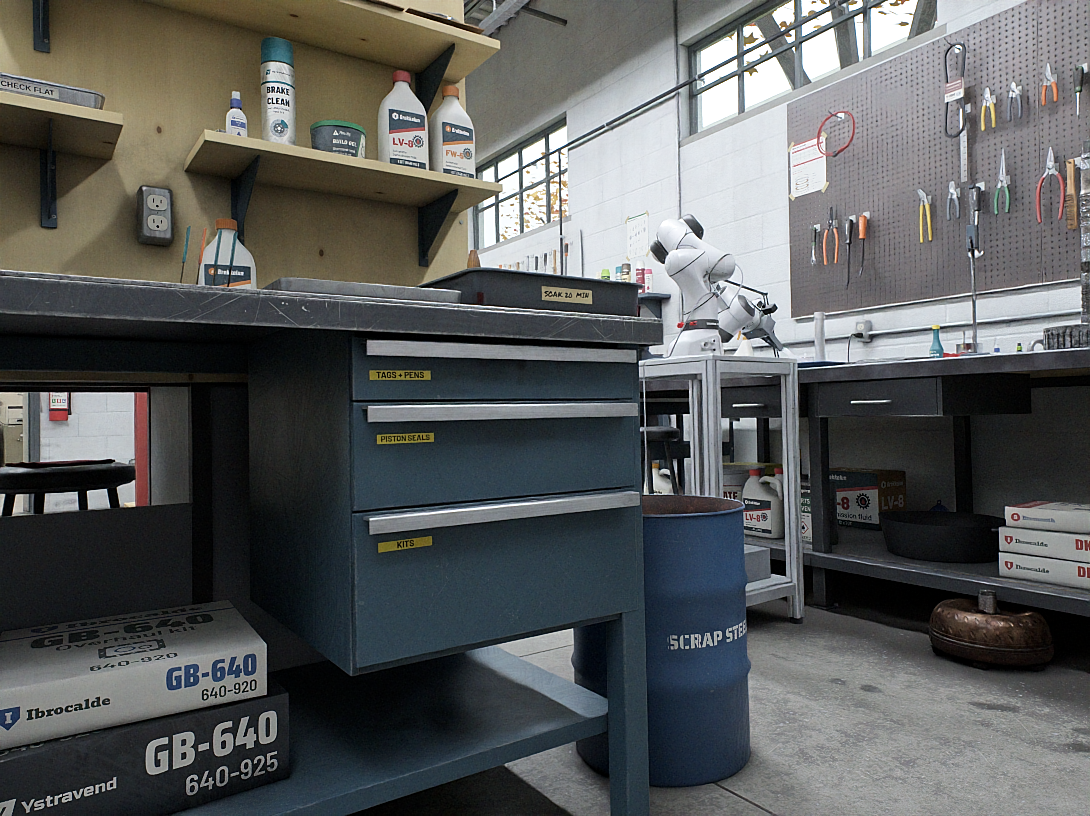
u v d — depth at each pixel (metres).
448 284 1.213
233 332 1.348
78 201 1.450
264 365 1.403
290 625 1.273
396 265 1.802
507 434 1.175
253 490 1.473
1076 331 2.119
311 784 1.103
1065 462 3.109
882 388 2.553
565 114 5.990
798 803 1.419
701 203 4.736
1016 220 3.236
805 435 4.117
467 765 1.181
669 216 4.969
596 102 5.594
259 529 1.437
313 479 1.171
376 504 1.054
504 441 1.172
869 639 2.408
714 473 2.347
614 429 1.293
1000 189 3.287
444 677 1.535
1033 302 3.202
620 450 1.300
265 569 1.402
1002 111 3.282
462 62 1.792
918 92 3.582
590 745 1.571
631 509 1.309
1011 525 2.362
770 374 2.661
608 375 1.289
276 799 1.064
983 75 3.346
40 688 0.970
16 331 1.282
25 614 1.458
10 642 1.156
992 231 3.313
